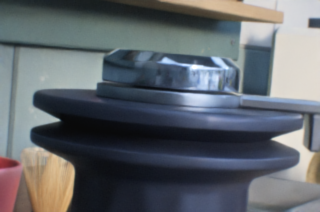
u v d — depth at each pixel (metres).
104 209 0.378
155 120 0.344
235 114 0.352
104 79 0.396
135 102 0.372
